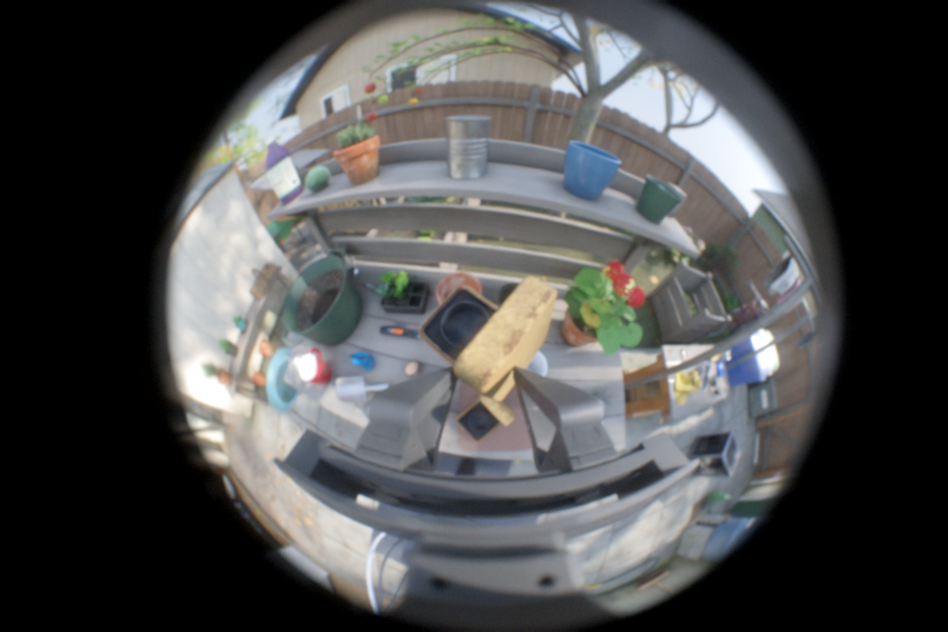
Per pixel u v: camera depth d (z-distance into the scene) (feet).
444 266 4.571
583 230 1.569
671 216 1.153
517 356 0.418
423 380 0.292
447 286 1.852
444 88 4.134
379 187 0.879
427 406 0.237
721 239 7.394
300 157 1.290
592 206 0.938
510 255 1.939
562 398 0.240
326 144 4.949
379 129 5.241
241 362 1.693
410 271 2.249
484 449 1.328
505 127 5.741
